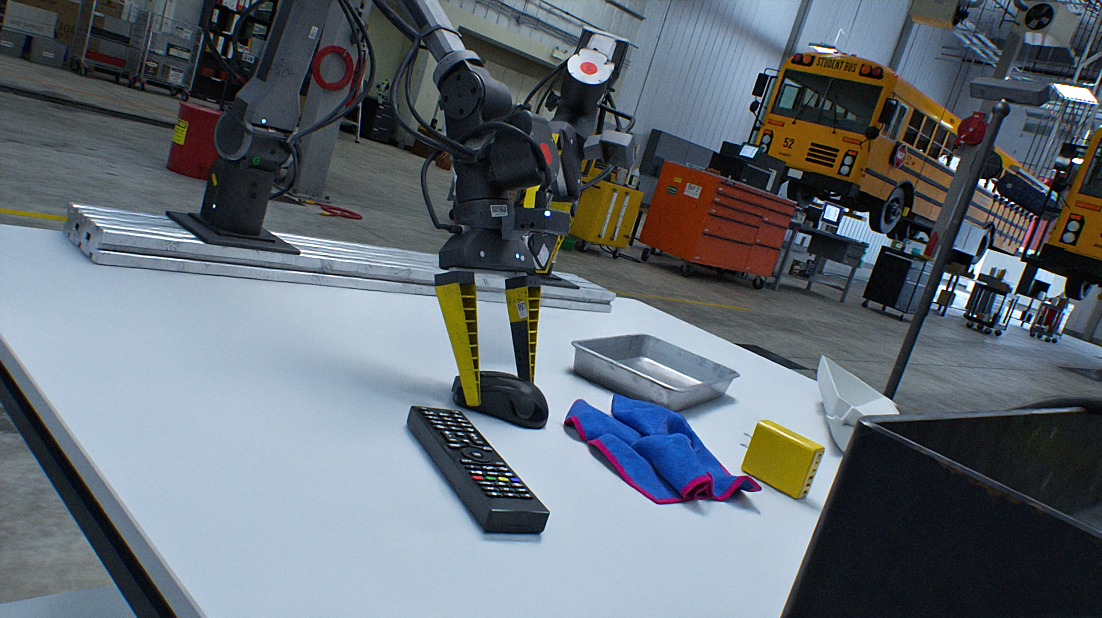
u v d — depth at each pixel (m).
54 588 1.479
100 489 0.530
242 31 12.842
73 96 8.218
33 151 5.074
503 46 16.942
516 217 0.851
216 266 1.041
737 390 1.326
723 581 0.657
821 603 0.238
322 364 0.854
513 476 0.675
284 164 1.108
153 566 0.474
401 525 0.587
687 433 0.892
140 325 0.803
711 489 0.815
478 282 1.363
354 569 0.517
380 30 15.430
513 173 0.853
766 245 10.243
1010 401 7.726
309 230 5.340
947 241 1.427
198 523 0.513
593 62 1.115
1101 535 0.194
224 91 6.916
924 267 12.439
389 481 0.647
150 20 10.877
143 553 0.484
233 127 1.047
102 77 11.078
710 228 9.299
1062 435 0.408
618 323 1.562
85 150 5.632
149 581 0.498
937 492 0.219
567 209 1.130
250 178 1.066
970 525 0.213
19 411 0.671
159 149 6.656
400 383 0.871
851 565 0.233
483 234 0.861
